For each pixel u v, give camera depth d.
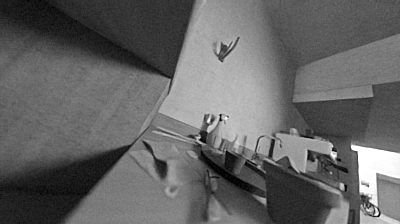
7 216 0.104
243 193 0.200
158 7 0.094
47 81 0.156
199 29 0.726
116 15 0.126
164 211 0.097
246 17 1.078
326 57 1.589
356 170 2.144
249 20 1.108
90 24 0.172
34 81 0.148
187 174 0.184
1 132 0.129
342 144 2.078
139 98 0.228
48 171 0.151
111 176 0.111
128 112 0.215
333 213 0.285
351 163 1.867
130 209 0.086
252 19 1.146
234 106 0.894
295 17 1.307
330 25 1.231
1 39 0.132
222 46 0.848
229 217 0.123
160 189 0.123
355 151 2.277
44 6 0.156
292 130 1.156
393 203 5.487
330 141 2.252
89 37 0.186
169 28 0.113
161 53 0.172
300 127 1.970
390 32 1.050
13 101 0.136
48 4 0.158
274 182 0.158
